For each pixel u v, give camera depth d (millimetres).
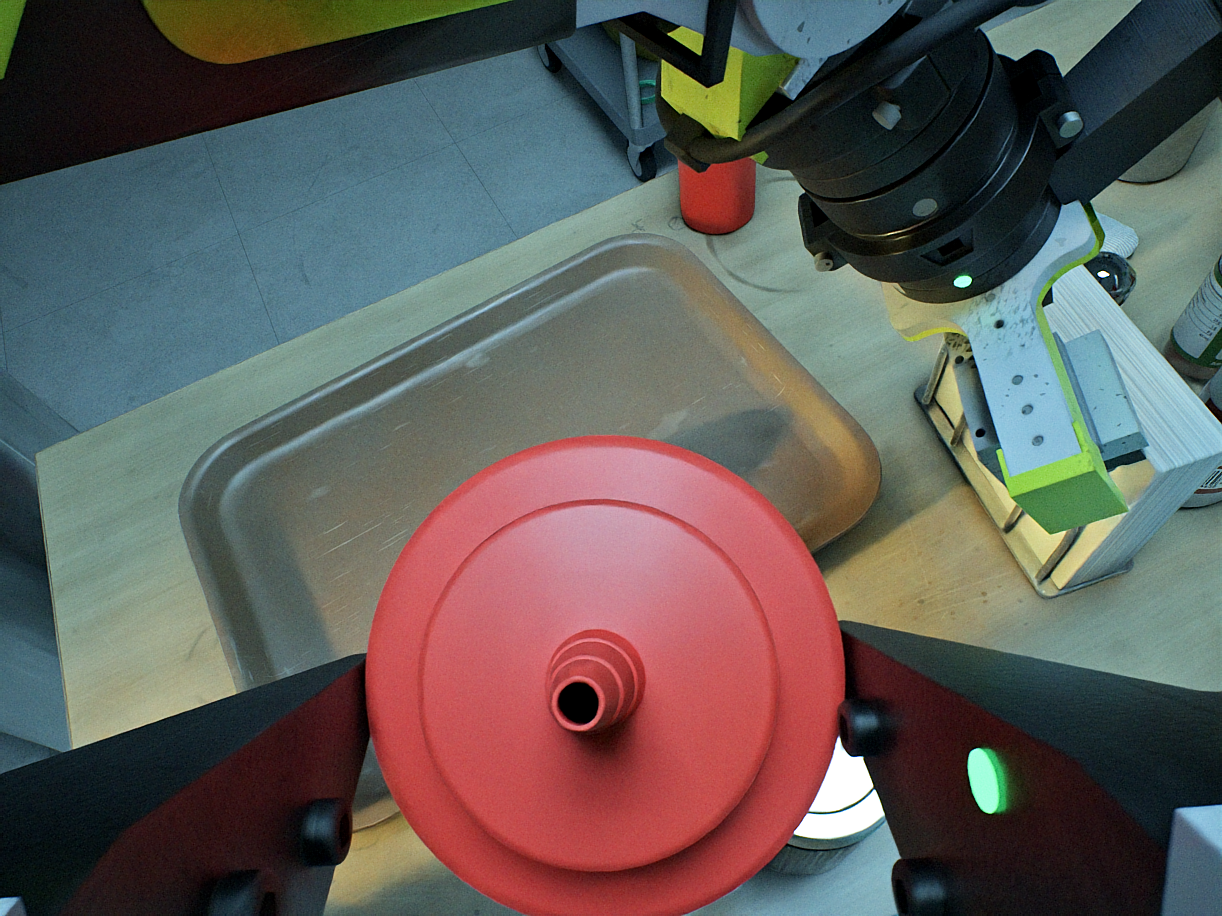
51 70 86
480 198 1789
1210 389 403
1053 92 213
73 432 993
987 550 465
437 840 91
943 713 69
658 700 82
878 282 575
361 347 601
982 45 202
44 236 1898
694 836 80
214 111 98
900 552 471
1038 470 217
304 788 76
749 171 579
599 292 596
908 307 264
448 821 91
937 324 258
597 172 1788
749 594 84
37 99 87
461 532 96
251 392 591
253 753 66
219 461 539
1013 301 240
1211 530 456
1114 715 58
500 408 553
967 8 155
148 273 1790
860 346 549
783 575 94
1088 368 251
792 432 516
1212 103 541
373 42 104
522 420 545
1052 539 434
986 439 242
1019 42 691
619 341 570
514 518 96
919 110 182
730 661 83
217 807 59
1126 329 377
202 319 1697
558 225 643
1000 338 239
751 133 187
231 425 577
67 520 551
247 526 528
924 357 538
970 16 156
